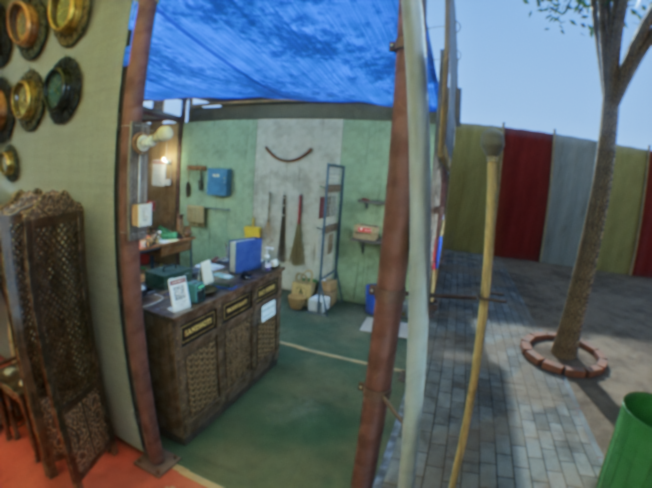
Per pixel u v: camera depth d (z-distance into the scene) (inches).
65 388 51.79
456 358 128.70
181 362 70.74
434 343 141.17
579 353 129.20
